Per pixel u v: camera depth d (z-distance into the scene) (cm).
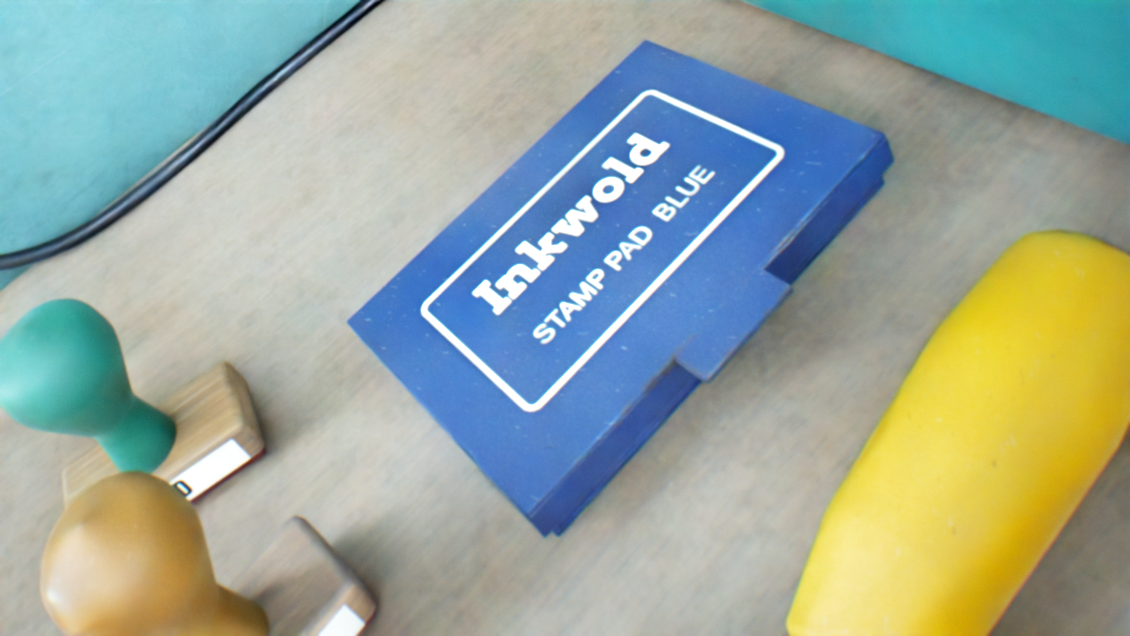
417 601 22.2
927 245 22.9
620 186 26.1
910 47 25.5
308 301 30.8
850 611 16.1
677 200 24.9
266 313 31.3
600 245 25.0
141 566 18.5
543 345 23.6
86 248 38.5
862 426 20.6
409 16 40.1
